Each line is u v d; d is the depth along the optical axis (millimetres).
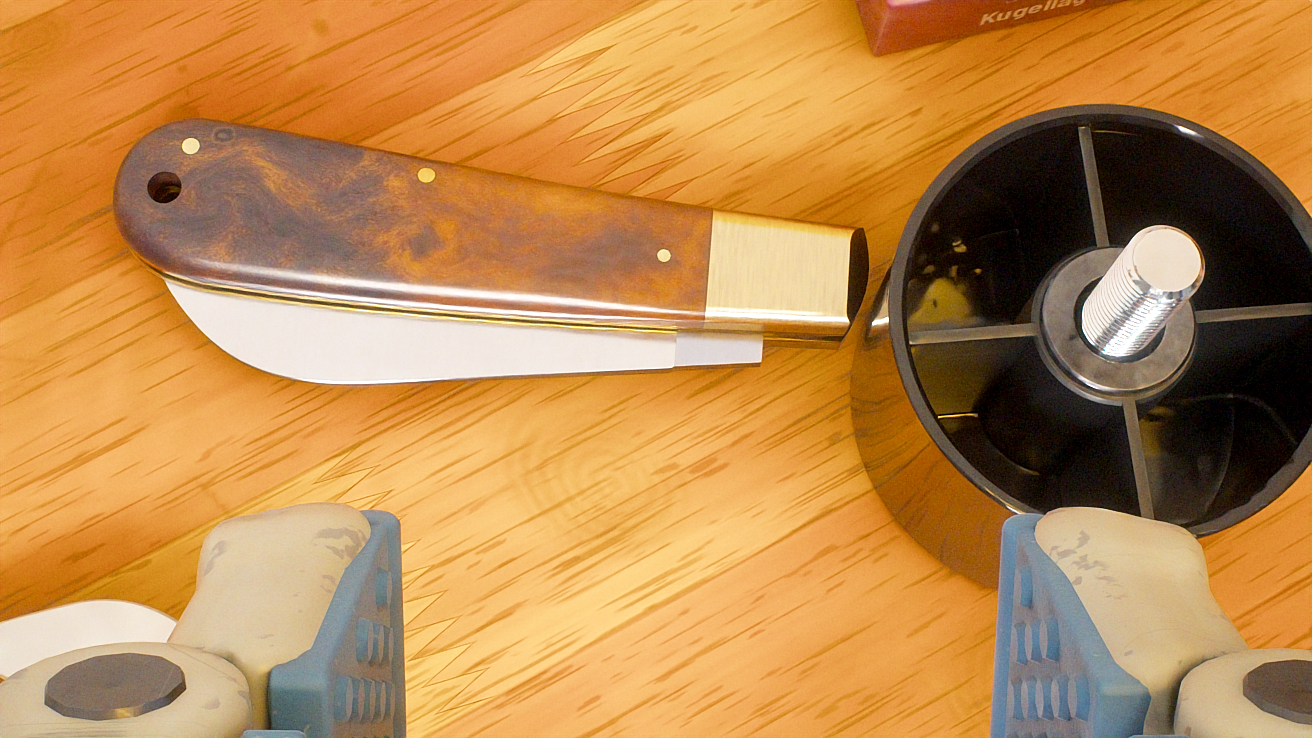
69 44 320
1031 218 306
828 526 303
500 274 297
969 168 274
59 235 311
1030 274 309
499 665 295
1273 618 302
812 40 326
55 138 315
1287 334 281
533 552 300
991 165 281
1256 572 304
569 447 305
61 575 296
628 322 300
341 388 306
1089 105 277
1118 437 271
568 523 301
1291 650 124
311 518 142
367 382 298
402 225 299
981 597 301
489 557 299
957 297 311
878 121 322
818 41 326
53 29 320
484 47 323
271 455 302
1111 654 126
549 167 317
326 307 301
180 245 297
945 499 274
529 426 305
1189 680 121
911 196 319
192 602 134
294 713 123
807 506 304
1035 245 305
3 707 116
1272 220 279
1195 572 139
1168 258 248
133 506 299
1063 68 326
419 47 322
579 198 301
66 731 113
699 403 308
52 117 316
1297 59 328
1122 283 252
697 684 295
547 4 325
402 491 302
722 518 303
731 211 303
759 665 297
